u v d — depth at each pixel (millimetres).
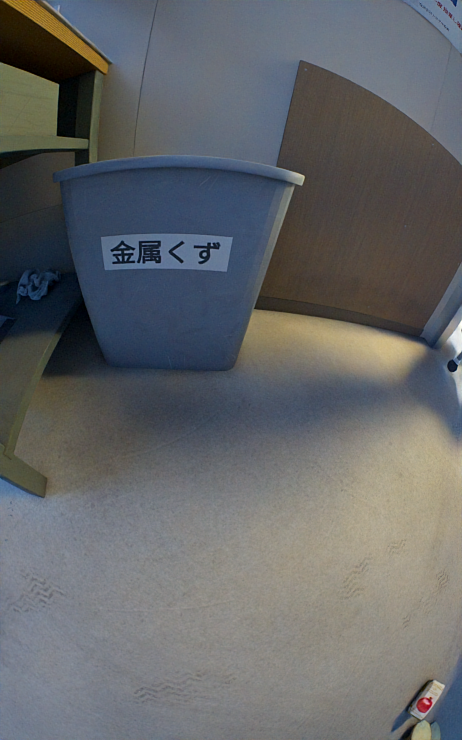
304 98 289
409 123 268
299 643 203
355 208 556
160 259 378
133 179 253
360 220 587
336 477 475
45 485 342
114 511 360
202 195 294
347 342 829
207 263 395
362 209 555
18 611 131
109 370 582
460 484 451
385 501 432
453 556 286
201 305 469
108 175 237
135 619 215
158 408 536
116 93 238
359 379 705
